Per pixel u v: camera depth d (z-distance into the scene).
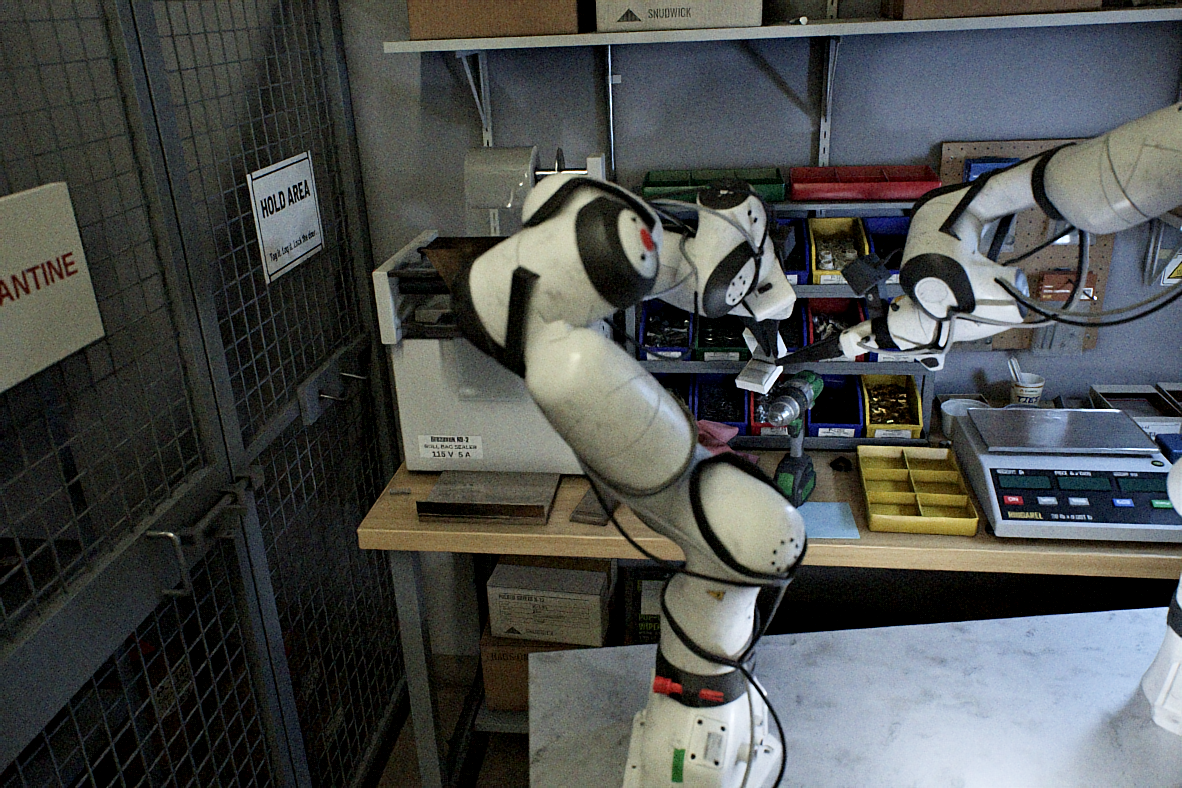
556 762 1.197
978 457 1.745
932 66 1.941
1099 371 2.140
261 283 2.327
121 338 2.439
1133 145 1.055
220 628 1.619
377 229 2.234
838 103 1.992
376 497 2.526
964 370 2.180
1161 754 1.169
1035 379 2.112
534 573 2.266
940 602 2.424
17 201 1.122
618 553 1.720
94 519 2.678
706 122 2.042
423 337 1.828
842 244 2.041
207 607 2.749
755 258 1.276
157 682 2.385
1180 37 1.865
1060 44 1.896
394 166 2.170
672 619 1.113
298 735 1.894
